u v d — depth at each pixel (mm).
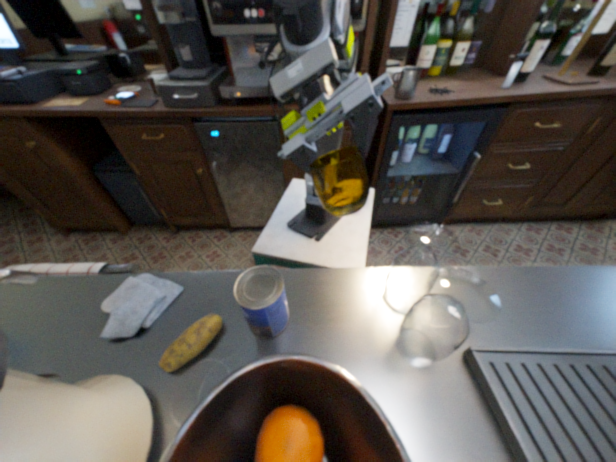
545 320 421
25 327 442
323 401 308
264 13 1056
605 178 1557
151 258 1725
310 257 641
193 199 1651
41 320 450
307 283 482
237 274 504
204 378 369
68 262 1726
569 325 414
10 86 1234
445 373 365
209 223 1813
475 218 1852
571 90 1183
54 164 1471
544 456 290
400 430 321
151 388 364
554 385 337
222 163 1440
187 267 1654
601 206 1716
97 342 416
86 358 399
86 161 1607
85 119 1617
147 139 1350
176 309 452
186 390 359
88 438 251
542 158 1450
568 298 449
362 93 314
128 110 1226
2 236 1938
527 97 1198
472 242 1740
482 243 1730
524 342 396
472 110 1251
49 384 244
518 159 1451
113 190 1716
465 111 1247
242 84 1219
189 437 251
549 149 1411
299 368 298
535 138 1367
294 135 397
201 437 266
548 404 324
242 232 1889
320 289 471
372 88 315
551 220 1872
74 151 1534
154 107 1253
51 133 1412
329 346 394
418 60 1443
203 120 1299
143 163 1460
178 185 1570
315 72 303
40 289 497
